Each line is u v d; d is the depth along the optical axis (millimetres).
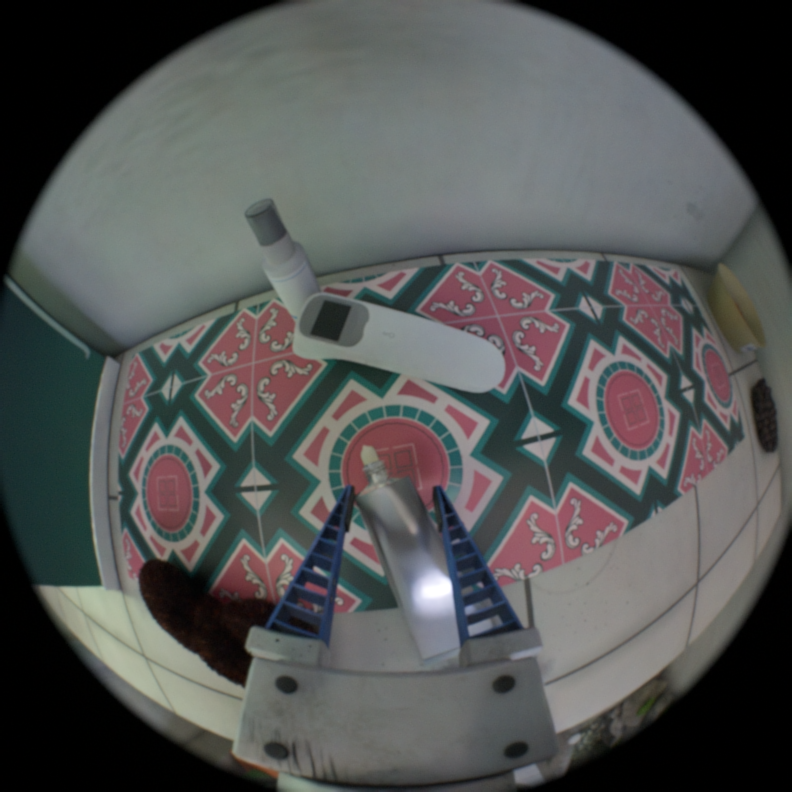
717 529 131
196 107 71
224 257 209
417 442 189
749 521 115
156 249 166
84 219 87
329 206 193
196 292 234
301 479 185
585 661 117
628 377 194
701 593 108
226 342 229
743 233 132
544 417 189
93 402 188
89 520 143
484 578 106
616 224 220
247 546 169
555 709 99
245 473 188
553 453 180
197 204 148
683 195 144
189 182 126
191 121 80
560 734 250
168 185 118
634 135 103
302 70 77
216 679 121
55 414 125
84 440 166
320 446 192
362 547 168
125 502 180
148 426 206
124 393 225
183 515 177
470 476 180
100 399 201
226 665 95
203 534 172
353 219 211
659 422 178
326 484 183
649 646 104
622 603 133
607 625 128
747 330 150
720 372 186
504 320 217
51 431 116
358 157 155
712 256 226
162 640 130
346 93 102
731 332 185
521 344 209
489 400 196
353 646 143
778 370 131
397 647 142
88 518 143
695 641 186
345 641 145
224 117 90
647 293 226
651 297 224
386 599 155
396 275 239
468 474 180
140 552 163
